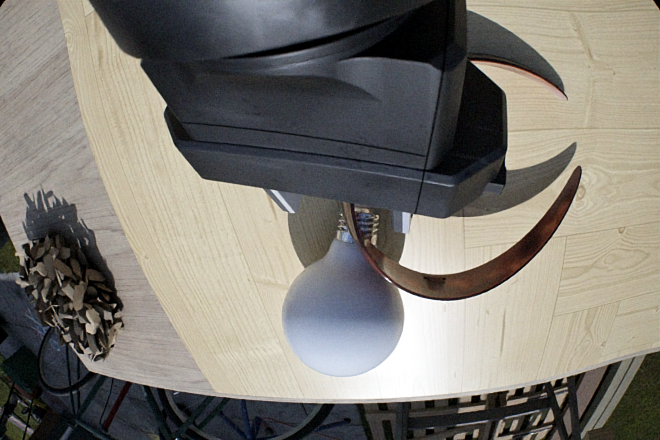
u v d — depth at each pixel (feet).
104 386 7.884
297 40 0.164
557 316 0.881
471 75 0.367
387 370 1.077
